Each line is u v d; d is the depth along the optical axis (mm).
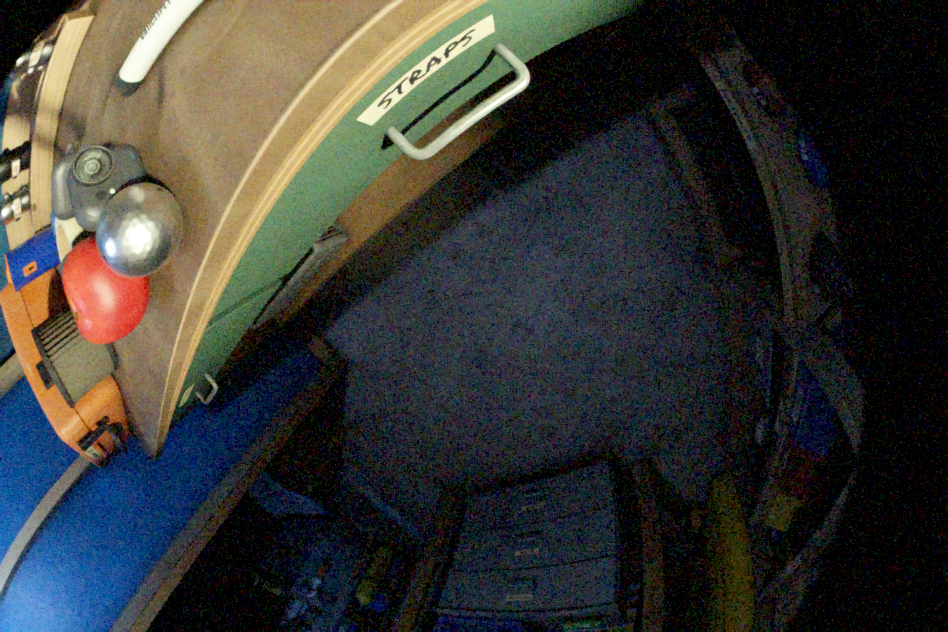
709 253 460
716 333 620
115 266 80
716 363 663
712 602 512
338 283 1142
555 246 773
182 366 227
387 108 146
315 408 1664
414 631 947
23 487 304
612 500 853
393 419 1466
